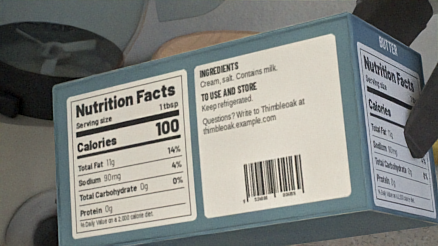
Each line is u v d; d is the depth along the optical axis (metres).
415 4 0.476
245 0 1.150
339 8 1.177
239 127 0.343
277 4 1.160
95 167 0.372
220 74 0.350
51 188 0.709
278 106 0.337
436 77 0.365
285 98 0.336
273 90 0.339
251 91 0.343
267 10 1.161
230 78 0.348
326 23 0.333
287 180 0.331
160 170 0.357
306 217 0.325
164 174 0.356
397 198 0.336
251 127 0.341
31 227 0.709
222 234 0.346
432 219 0.359
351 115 0.323
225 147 0.345
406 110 0.358
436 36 1.218
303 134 0.331
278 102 0.337
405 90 0.361
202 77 0.354
